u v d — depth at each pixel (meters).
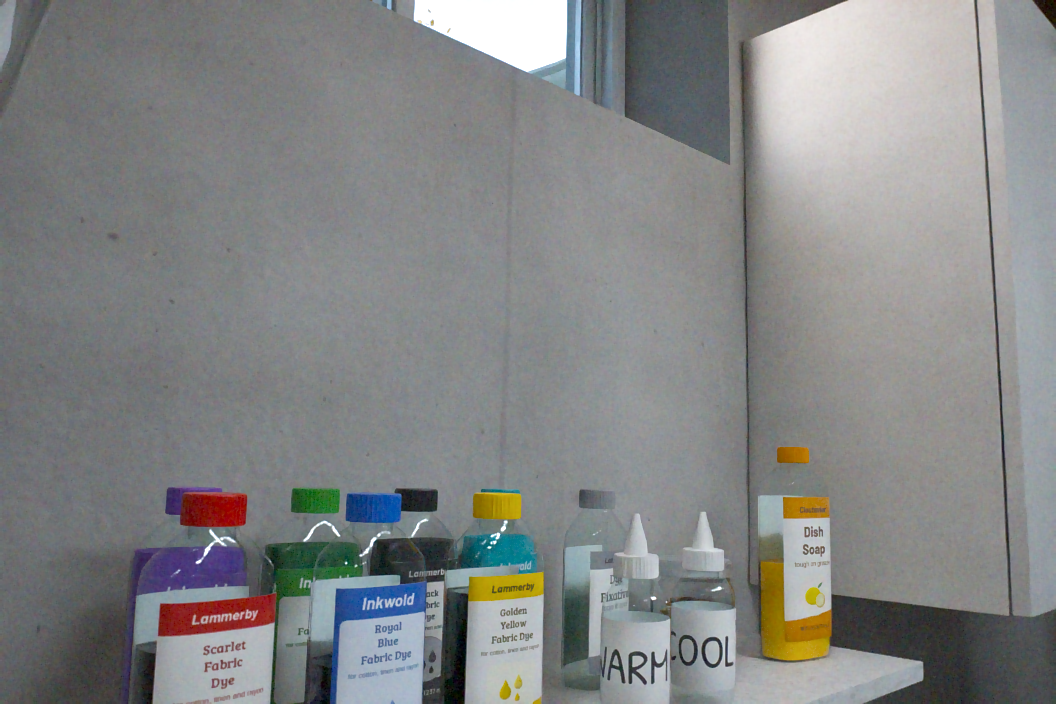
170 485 0.561
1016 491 0.813
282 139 0.641
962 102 0.893
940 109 0.909
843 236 0.976
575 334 0.844
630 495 0.880
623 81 1.216
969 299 0.865
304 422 0.633
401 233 0.709
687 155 1.006
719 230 1.038
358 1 0.700
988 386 0.842
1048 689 1.746
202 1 0.606
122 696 0.473
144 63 0.573
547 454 0.803
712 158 1.042
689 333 0.976
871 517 0.914
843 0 1.346
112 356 0.543
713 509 0.978
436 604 0.597
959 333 0.868
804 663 0.812
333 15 0.681
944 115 0.905
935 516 0.865
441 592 0.601
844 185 0.983
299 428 0.629
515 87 0.817
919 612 1.338
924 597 0.863
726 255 1.044
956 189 0.887
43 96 0.527
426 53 0.745
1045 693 1.731
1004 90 0.874
